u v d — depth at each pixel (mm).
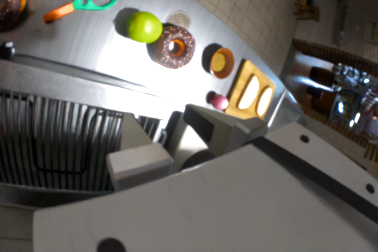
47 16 165
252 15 1527
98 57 270
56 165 276
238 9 1393
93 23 232
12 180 175
